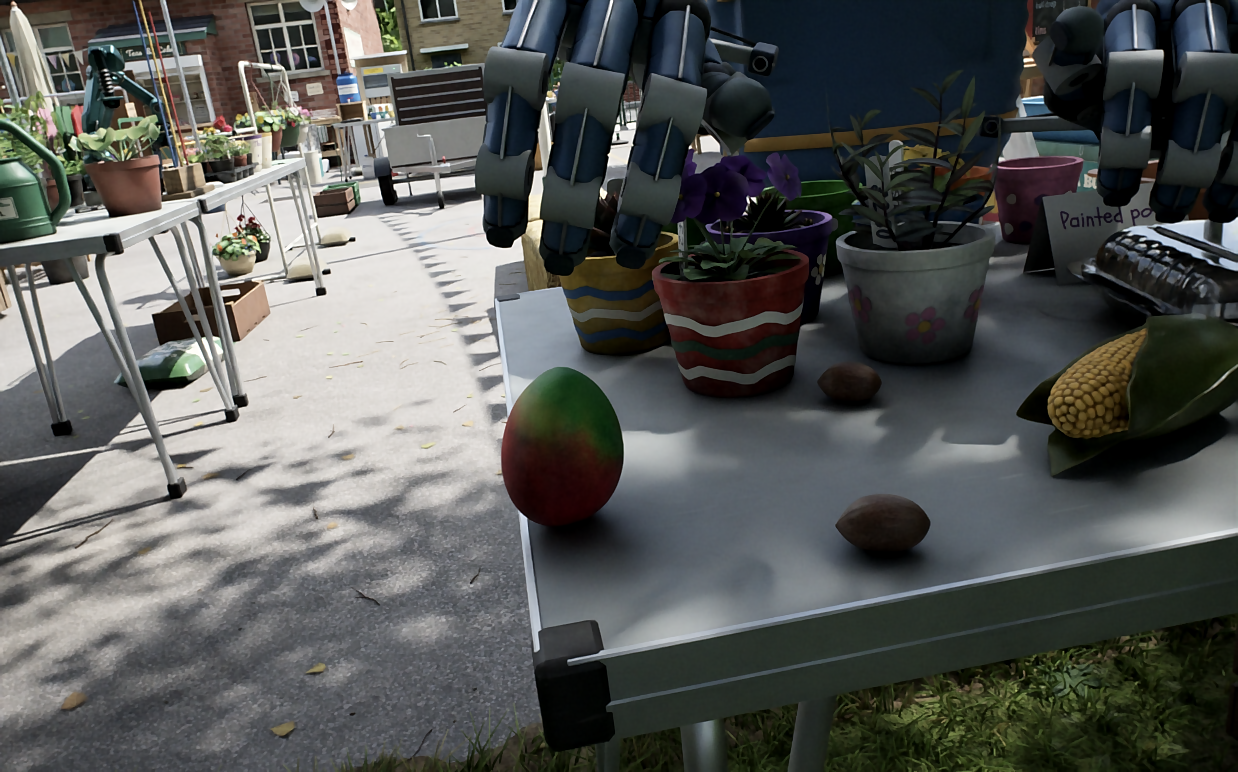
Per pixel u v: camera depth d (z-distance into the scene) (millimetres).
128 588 1905
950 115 660
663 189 416
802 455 520
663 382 668
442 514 2071
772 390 626
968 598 379
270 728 1415
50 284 6084
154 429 2279
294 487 2318
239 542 2053
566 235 425
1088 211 796
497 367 3112
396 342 3589
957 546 409
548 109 13432
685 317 605
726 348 602
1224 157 511
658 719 373
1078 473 461
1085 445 465
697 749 428
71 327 4615
